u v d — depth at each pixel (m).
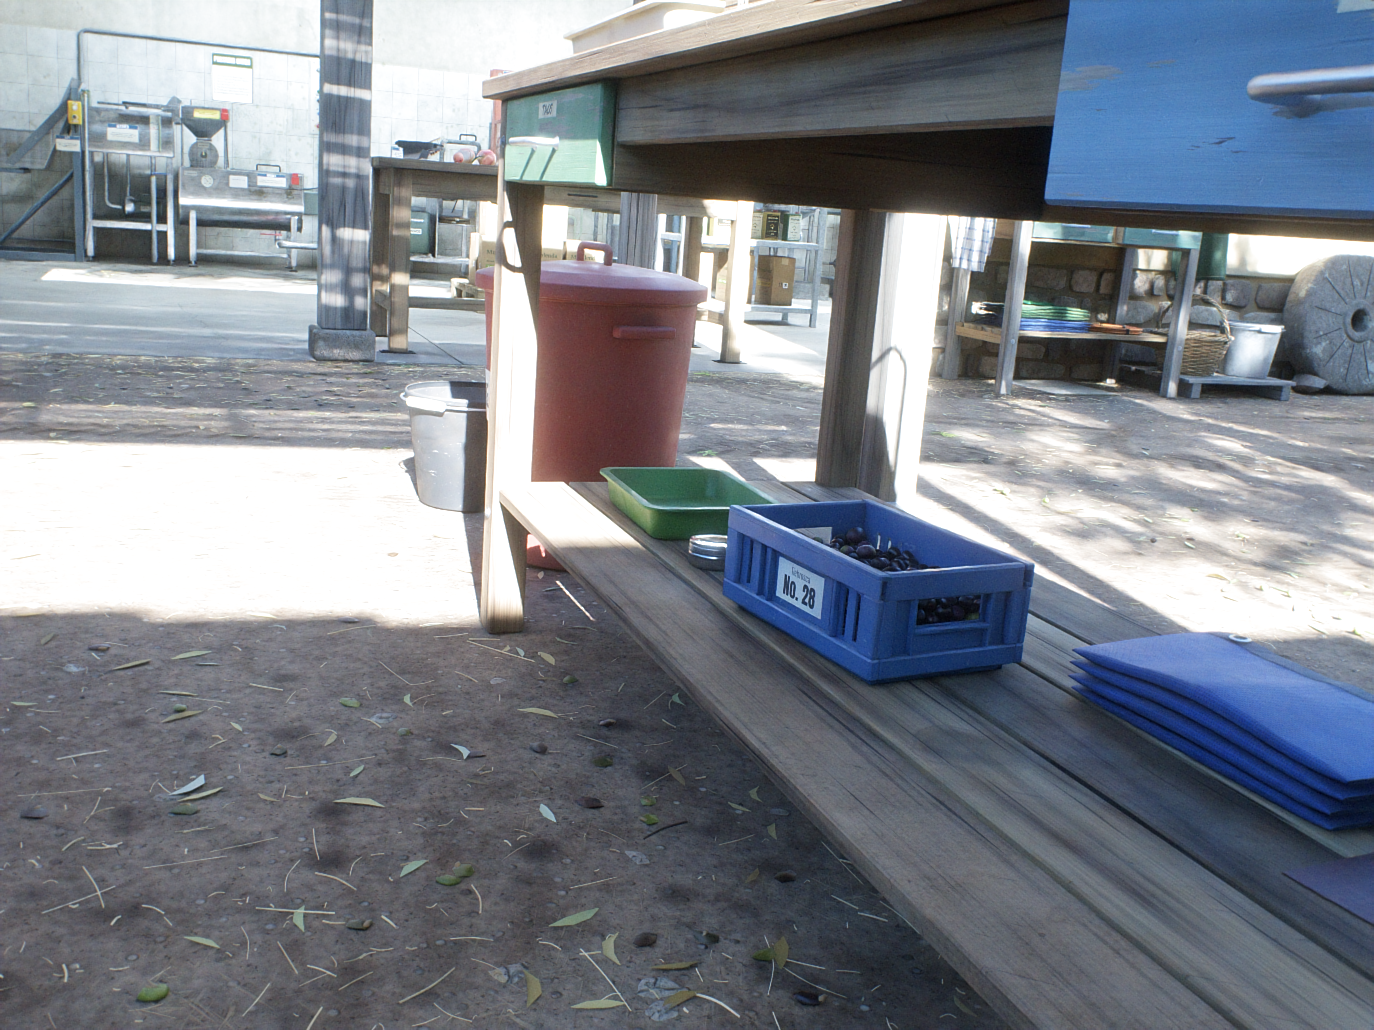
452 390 3.089
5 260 8.858
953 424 4.765
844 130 1.008
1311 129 0.567
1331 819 1.068
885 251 2.526
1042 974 0.833
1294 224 0.807
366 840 1.435
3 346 4.896
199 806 1.483
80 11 9.535
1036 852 0.996
